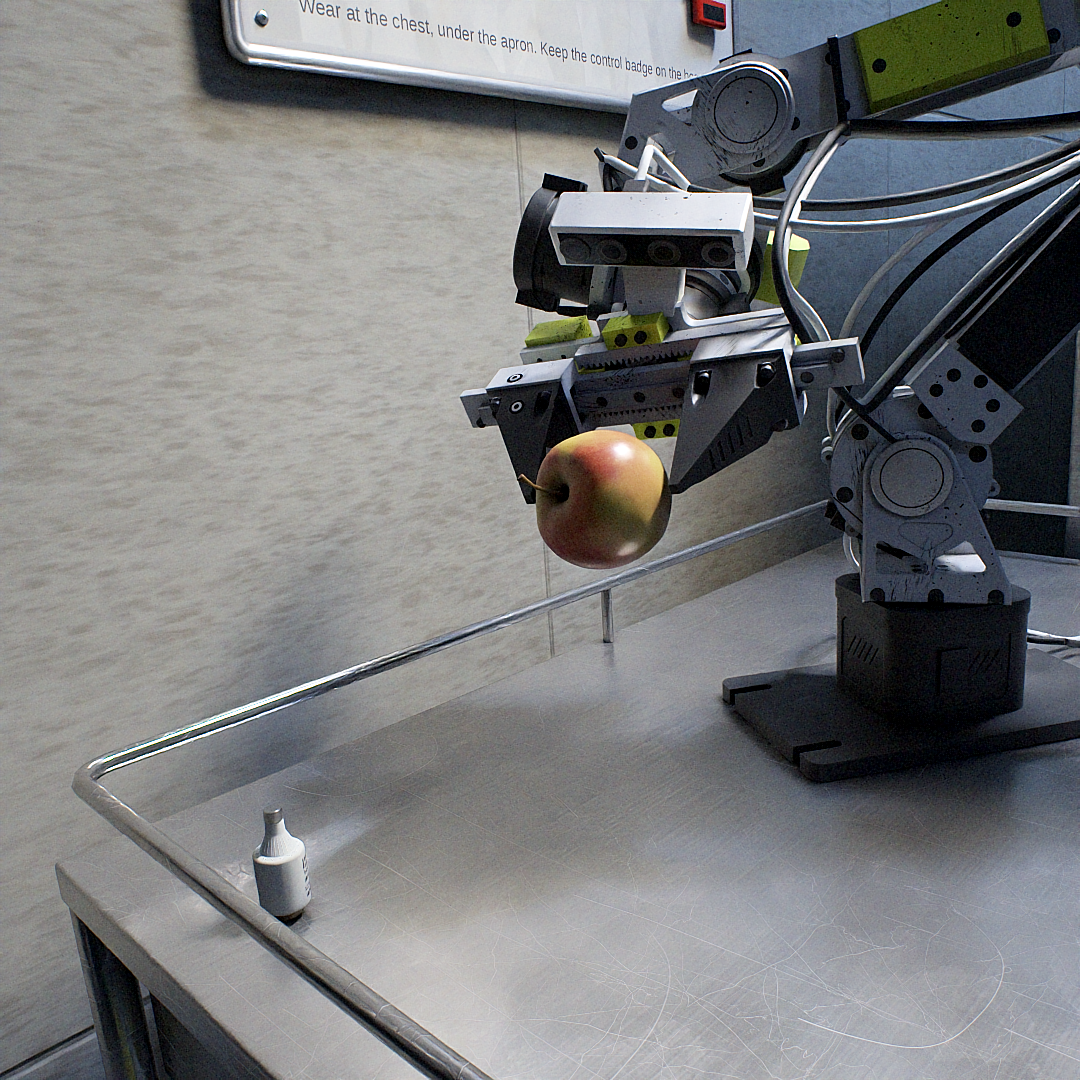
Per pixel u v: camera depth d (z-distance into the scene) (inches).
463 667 29.34
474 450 28.64
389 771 21.51
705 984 14.07
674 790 19.79
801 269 22.37
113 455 21.28
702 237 16.81
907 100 18.75
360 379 25.57
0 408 19.56
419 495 27.40
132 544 21.82
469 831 18.77
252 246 22.99
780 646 27.47
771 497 40.36
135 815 16.17
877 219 43.99
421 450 27.26
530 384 18.79
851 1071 12.27
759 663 26.31
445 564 28.37
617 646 28.41
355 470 25.80
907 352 19.56
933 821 17.92
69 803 21.47
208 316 22.44
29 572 20.33
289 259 23.71
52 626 20.79
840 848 17.28
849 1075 12.21
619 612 34.24
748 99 19.23
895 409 20.22
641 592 34.99
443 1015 13.81
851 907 15.59
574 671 26.69
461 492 28.48
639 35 30.69
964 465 20.10
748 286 19.84
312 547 25.14
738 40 34.11
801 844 17.51
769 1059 12.57
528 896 16.53
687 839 17.95
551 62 28.20
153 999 19.16
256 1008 14.20
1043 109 56.65
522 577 30.66
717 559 38.12
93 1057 22.51
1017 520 61.16
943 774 19.62
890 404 20.23
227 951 15.57
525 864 17.51
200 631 23.22
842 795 19.11
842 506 21.00
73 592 21.02
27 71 19.14
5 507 19.85
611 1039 13.13
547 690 25.49
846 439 20.65
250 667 24.28
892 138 18.81
